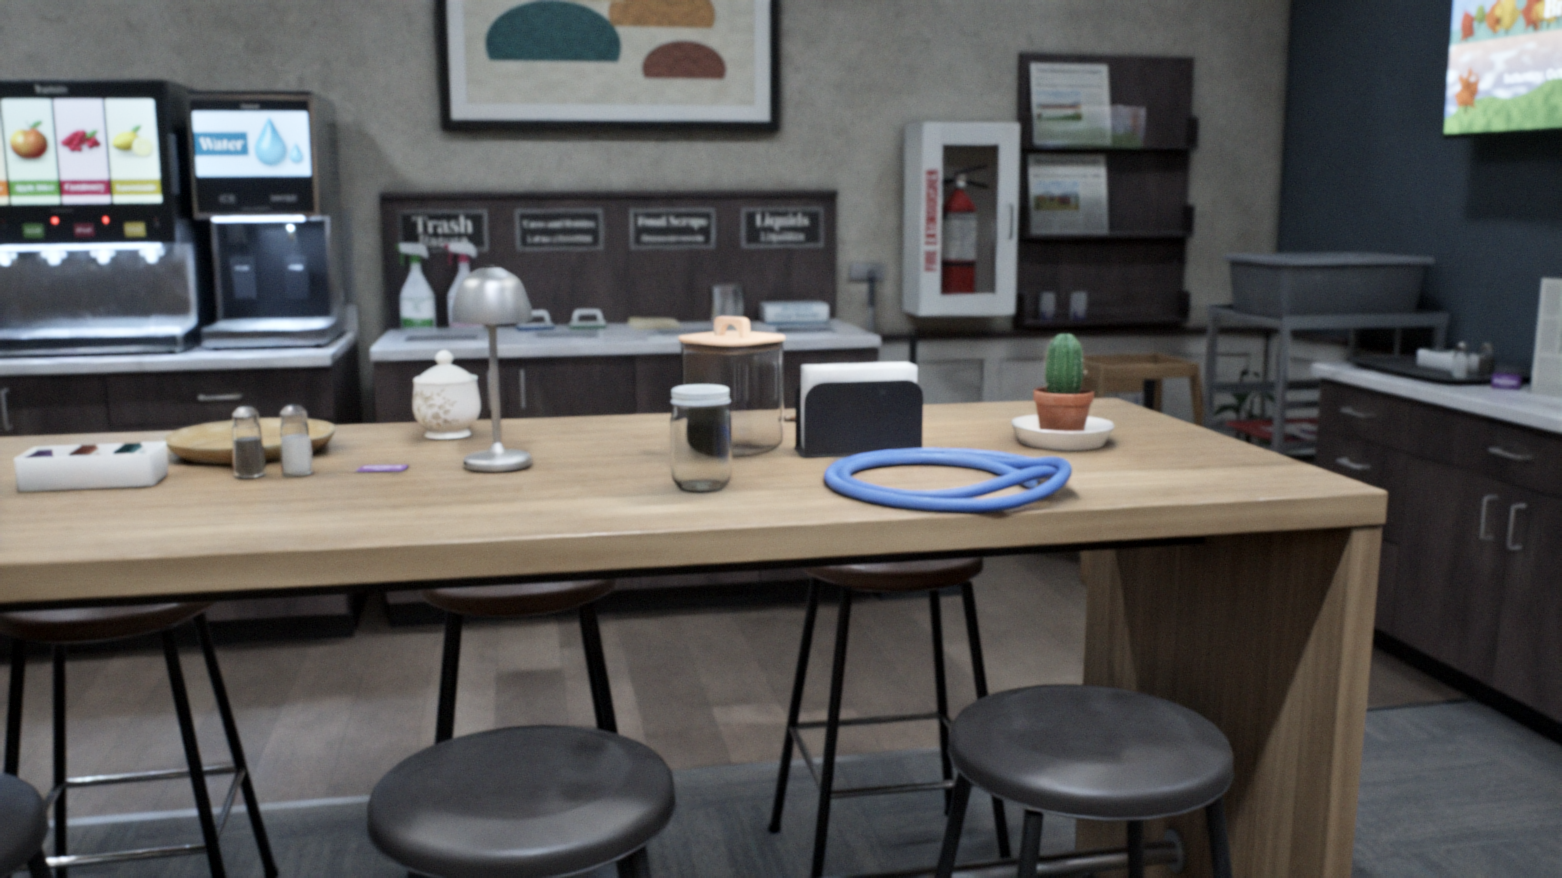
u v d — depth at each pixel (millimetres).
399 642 3879
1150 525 1628
